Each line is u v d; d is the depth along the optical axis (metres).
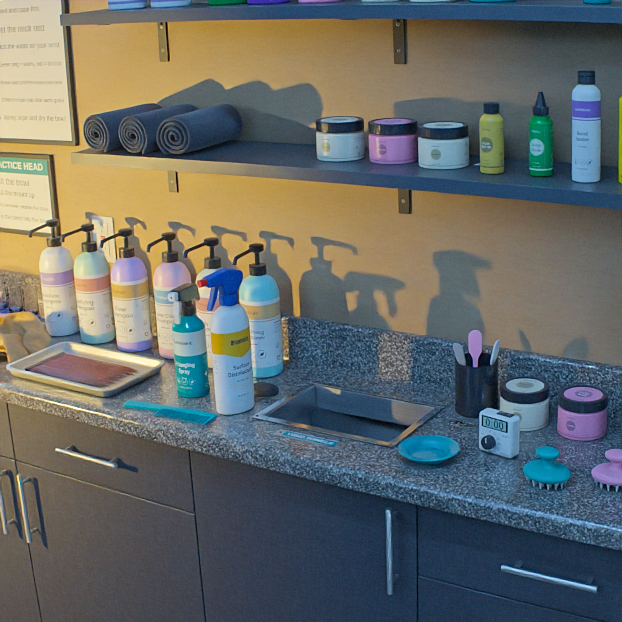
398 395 2.316
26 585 2.675
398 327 2.386
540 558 1.861
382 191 2.316
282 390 2.372
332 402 2.377
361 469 1.993
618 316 2.109
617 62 1.972
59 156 2.790
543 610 1.886
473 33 2.109
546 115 1.931
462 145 2.047
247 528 2.209
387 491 1.959
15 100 2.814
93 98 2.676
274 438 2.141
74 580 2.562
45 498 2.533
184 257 2.408
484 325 2.273
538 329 2.209
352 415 2.500
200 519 2.274
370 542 2.050
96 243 2.672
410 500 1.938
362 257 2.387
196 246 2.430
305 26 2.305
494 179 1.950
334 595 2.135
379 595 2.074
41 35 2.705
